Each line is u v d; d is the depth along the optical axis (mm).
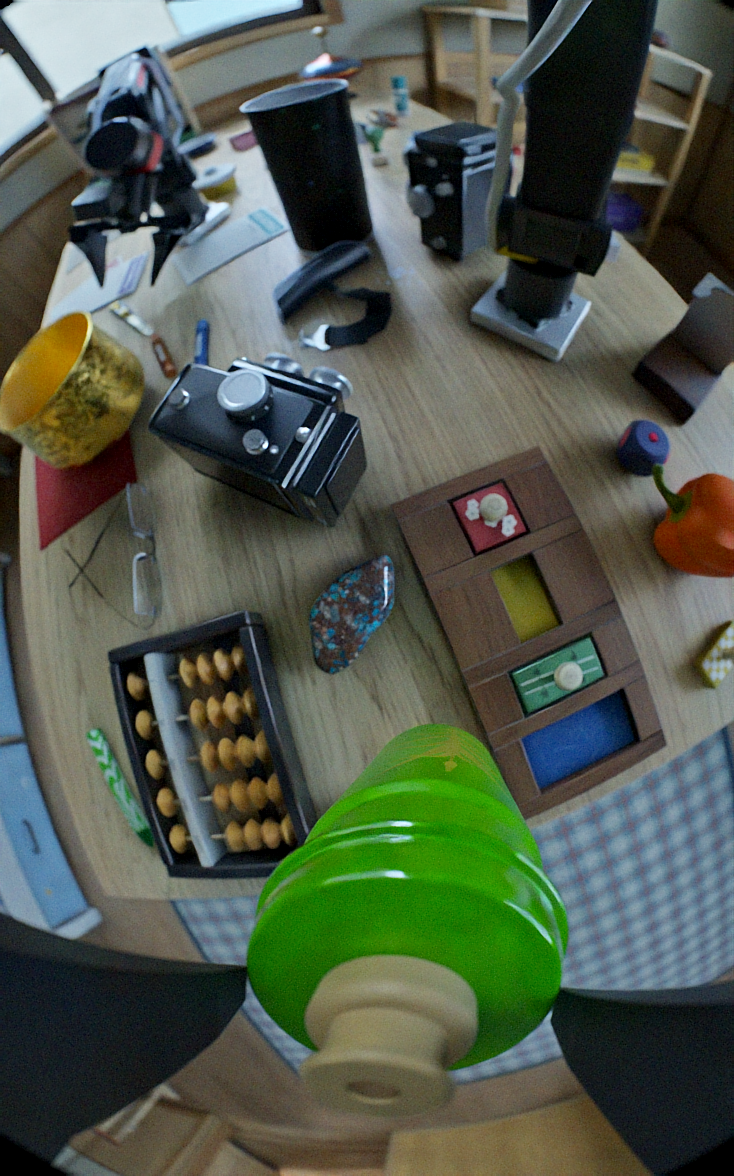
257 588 314
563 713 251
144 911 970
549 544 273
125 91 163
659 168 843
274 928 57
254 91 518
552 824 878
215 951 911
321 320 357
